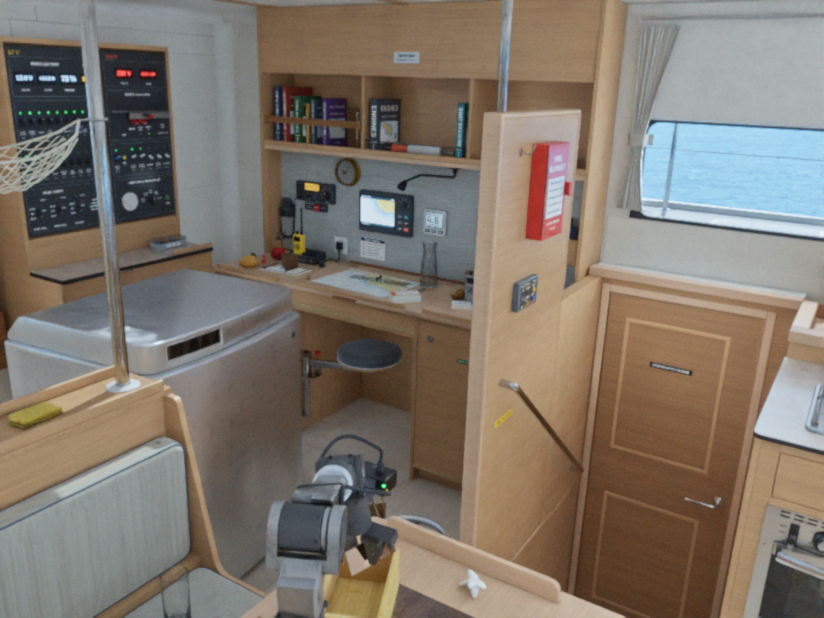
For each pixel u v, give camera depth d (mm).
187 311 2363
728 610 1980
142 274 3254
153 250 3452
